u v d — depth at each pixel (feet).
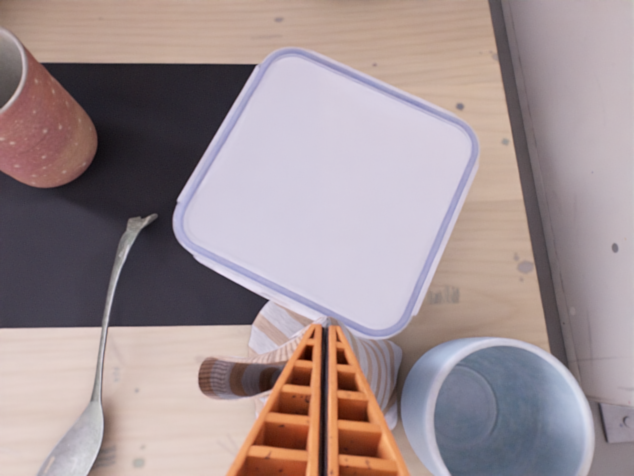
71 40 1.173
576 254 1.147
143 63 1.163
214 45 1.184
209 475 0.937
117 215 1.063
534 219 1.306
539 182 1.302
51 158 0.936
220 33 1.193
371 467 0.398
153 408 0.965
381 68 1.184
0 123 0.783
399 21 1.221
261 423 0.425
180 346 0.998
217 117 1.133
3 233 1.044
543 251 1.284
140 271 1.033
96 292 1.019
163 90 1.146
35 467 0.930
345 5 1.228
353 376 0.503
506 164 1.130
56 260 1.033
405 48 1.201
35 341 0.990
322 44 1.196
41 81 0.833
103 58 1.163
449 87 1.177
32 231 1.047
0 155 0.860
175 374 0.983
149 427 0.956
